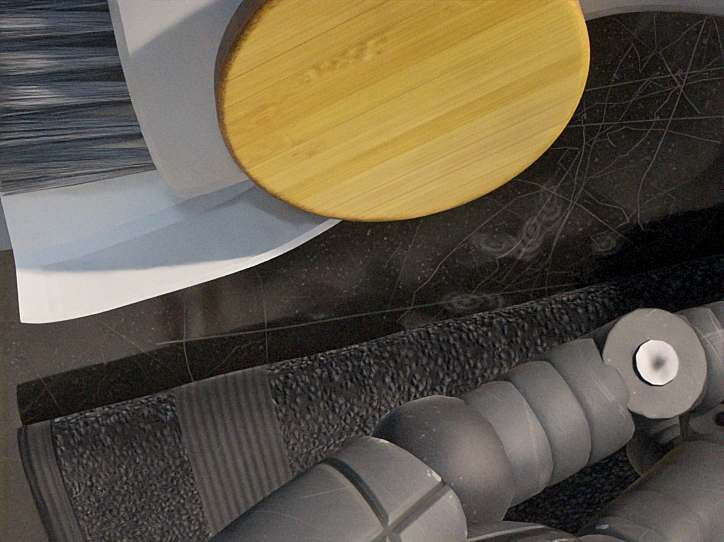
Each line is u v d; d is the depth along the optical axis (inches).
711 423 9.08
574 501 21.45
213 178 18.17
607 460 21.09
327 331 20.99
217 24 16.91
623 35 18.87
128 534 21.50
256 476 21.03
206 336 20.95
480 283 20.67
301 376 20.57
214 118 17.60
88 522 21.34
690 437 9.01
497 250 20.41
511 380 8.42
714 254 20.58
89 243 19.95
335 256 20.37
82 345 20.95
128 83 17.56
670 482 8.56
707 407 8.78
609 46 18.94
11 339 20.86
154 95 17.54
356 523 7.85
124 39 17.22
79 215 19.78
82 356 21.05
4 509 22.40
